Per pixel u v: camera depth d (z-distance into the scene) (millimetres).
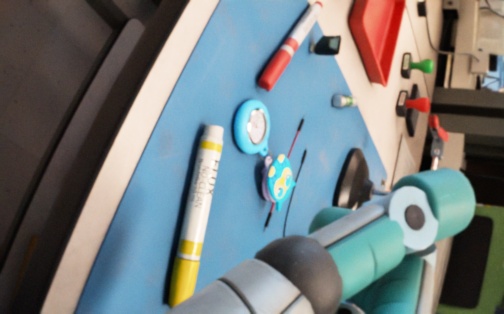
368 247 118
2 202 941
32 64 978
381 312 116
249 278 103
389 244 120
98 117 266
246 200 371
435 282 828
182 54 290
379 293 129
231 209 353
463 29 1093
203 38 304
